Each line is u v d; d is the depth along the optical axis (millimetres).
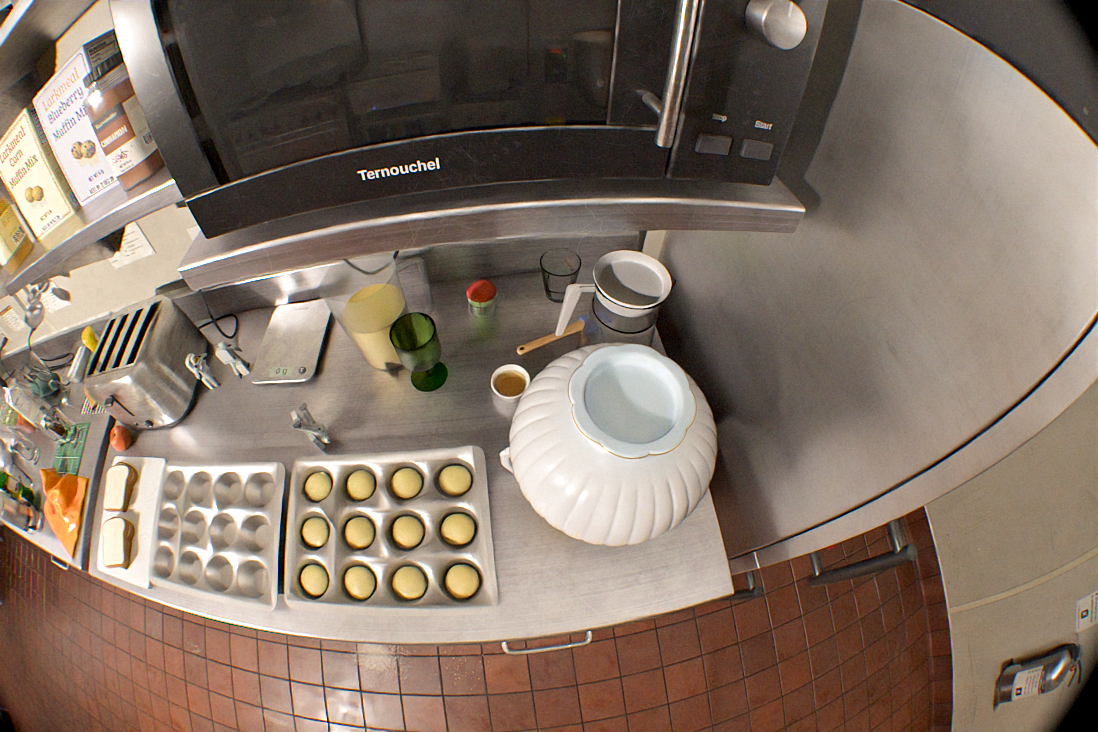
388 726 971
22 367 761
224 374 763
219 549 515
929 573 1068
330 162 250
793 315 467
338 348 803
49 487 474
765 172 294
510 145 265
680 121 257
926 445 252
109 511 512
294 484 599
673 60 182
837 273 372
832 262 377
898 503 285
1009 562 594
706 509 610
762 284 531
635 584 546
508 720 1017
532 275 919
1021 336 139
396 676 1097
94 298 706
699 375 777
